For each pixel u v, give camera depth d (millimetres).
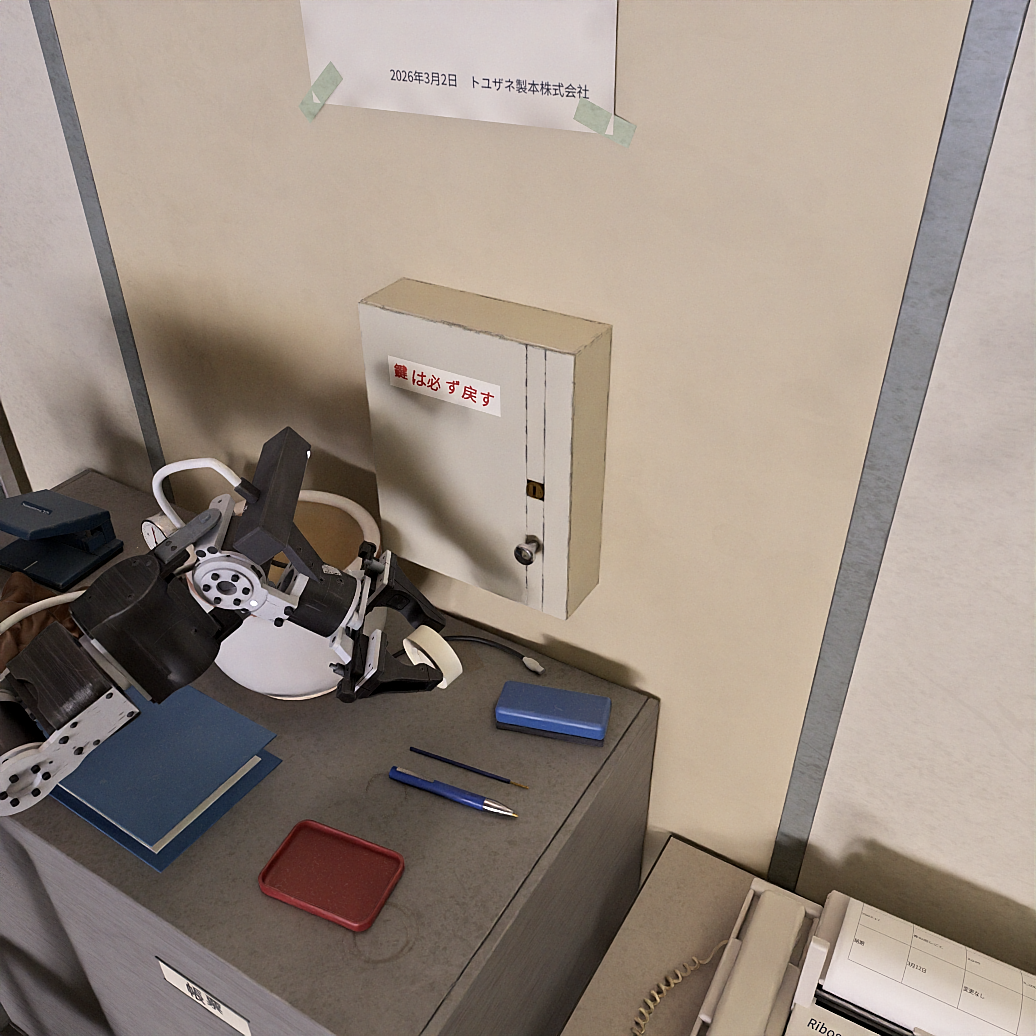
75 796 907
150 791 869
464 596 1100
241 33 869
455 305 855
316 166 900
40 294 1242
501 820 887
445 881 835
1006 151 605
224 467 691
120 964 967
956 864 917
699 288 760
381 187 873
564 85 732
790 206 692
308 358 1037
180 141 976
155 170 1016
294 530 766
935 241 651
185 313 1108
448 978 763
